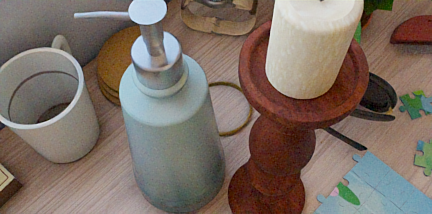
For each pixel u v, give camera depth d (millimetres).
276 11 205
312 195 450
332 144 477
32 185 454
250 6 497
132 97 310
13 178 431
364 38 544
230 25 548
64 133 406
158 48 272
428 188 453
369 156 468
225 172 452
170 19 557
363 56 251
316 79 226
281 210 427
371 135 482
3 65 407
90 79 515
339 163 467
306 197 449
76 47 500
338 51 209
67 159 455
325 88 239
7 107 419
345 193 449
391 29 551
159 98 299
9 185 432
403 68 523
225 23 549
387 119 451
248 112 495
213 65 524
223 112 495
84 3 465
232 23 549
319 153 472
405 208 441
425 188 453
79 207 444
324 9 199
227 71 520
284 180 372
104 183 456
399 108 495
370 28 551
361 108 498
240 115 493
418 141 477
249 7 496
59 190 452
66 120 392
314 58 209
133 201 447
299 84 230
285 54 216
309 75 222
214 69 522
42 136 395
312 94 239
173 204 416
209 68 522
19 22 416
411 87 511
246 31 534
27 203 445
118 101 496
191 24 546
